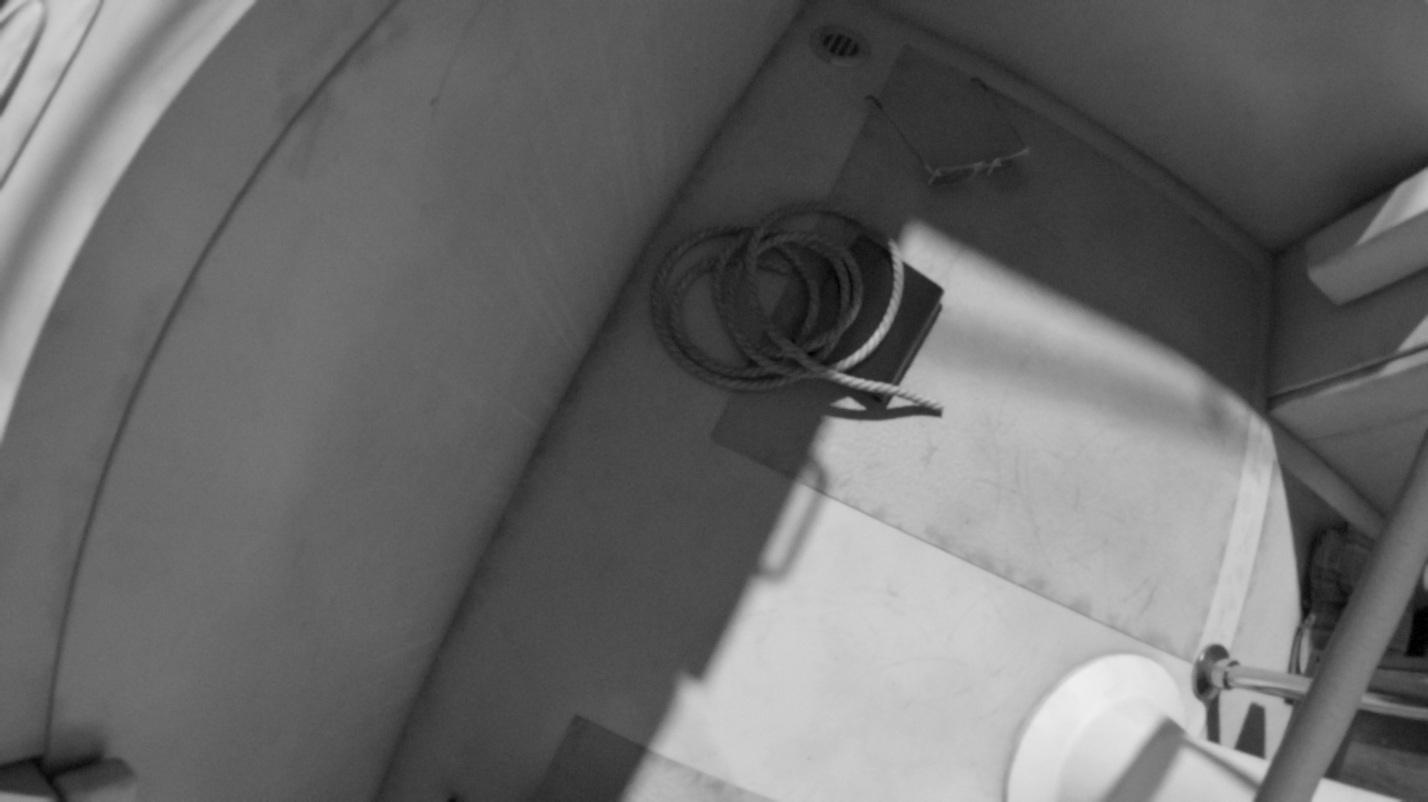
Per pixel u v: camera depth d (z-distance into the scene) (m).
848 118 0.576
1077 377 0.531
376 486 0.265
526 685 0.451
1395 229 0.320
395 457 0.273
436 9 0.156
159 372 0.117
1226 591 0.496
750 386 0.502
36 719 0.082
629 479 0.490
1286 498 0.521
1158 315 0.554
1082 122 0.604
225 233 0.123
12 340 0.073
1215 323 0.559
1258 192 0.532
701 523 0.487
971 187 0.567
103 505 0.107
